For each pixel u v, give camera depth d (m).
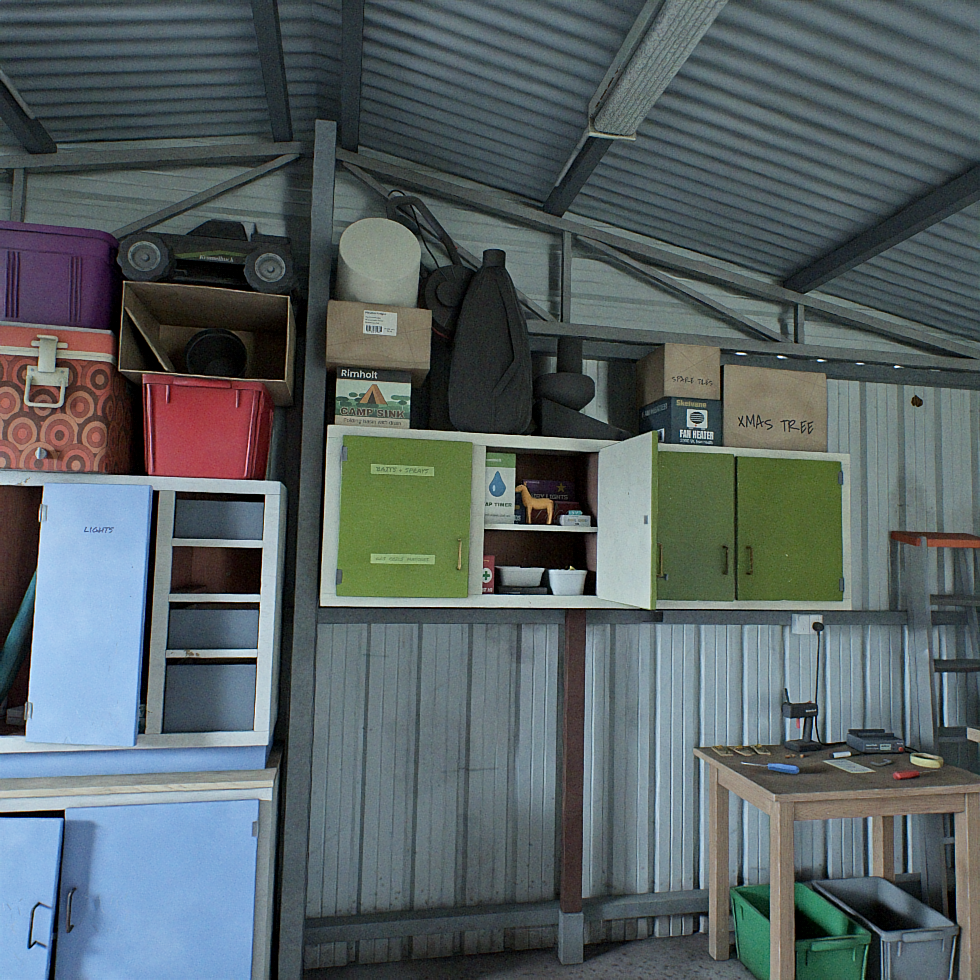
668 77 1.699
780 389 2.686
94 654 2.029
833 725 3.081
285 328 2.549
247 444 2.211
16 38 2.086
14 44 2.126
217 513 2.196
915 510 3.237
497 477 2.487
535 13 1.999
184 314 2.418
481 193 2.807
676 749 2.932
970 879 2.489
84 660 2.030
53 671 2.032
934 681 2.929
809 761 2.693
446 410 2.834
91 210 2.620
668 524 2.494
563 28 2.026
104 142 2.645
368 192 2.829
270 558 2.205
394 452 2.343
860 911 2.838
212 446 2.190
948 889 3.061
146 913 2.018
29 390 2.035
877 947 2.481
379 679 2.714
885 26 1.800
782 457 2.647
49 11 2.021
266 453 2.547
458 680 2.773
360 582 2.294
